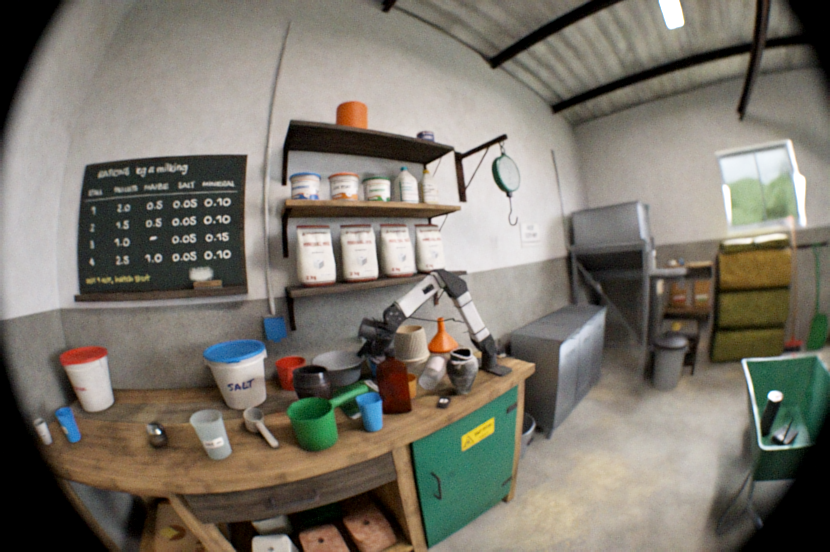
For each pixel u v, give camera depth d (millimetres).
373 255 1089
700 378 1250
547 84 2284
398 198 1230
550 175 2378
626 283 2580
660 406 1219
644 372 1773
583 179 2958
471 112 1776
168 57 644
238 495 331
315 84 1128
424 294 906
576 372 1521
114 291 534
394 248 1148
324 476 470
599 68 1874
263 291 957
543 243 2165
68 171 356
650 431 1032
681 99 1714
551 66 1988
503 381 849
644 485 653
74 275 396
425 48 1584
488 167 1813
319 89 1141
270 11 948
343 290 916
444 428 692
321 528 552
